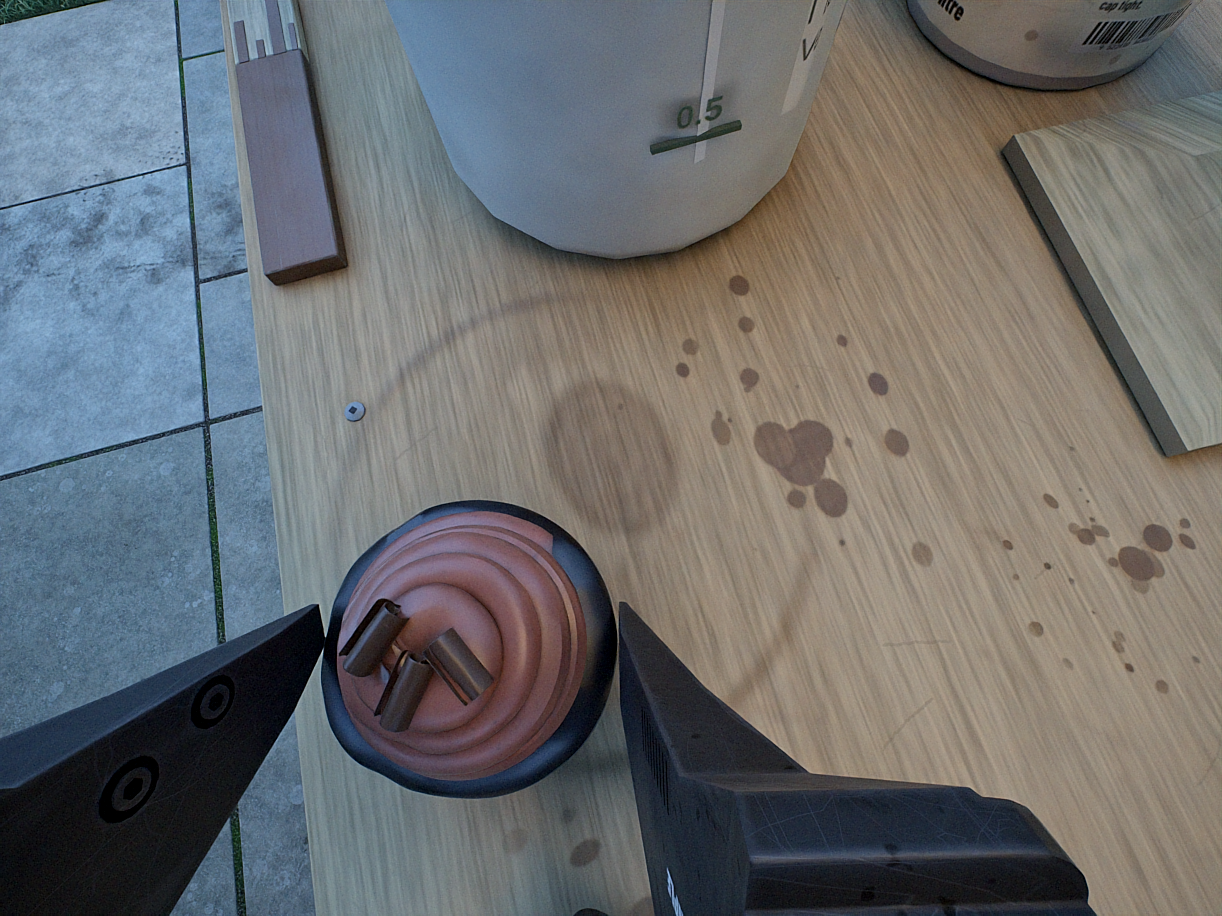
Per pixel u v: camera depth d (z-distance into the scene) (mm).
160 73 1198
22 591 887
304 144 198
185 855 87
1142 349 166
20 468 947
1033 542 159
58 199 1107
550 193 155
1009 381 173
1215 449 165
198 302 1034
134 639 861
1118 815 139
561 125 132
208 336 1010
